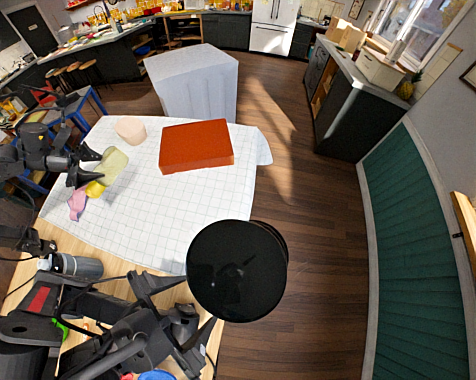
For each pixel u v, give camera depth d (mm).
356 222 1386
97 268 370
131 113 2013
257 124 1915
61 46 1676
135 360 84
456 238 505
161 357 86
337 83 1243
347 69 1026
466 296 372
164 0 2406
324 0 2065
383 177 1231
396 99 902
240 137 639
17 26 1462
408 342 571
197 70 923
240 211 501
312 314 1034
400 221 964
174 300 381
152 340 91
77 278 242
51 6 1873
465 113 475
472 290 353
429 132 747
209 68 950
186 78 935
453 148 571
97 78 2372
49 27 2106
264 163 829
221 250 213
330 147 1605
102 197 505
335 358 852
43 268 219
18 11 1328
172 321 253
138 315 101
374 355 755
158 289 194
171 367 295
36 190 1294
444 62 540
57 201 486
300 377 802
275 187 1528
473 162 451
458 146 538
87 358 83
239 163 582
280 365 857
